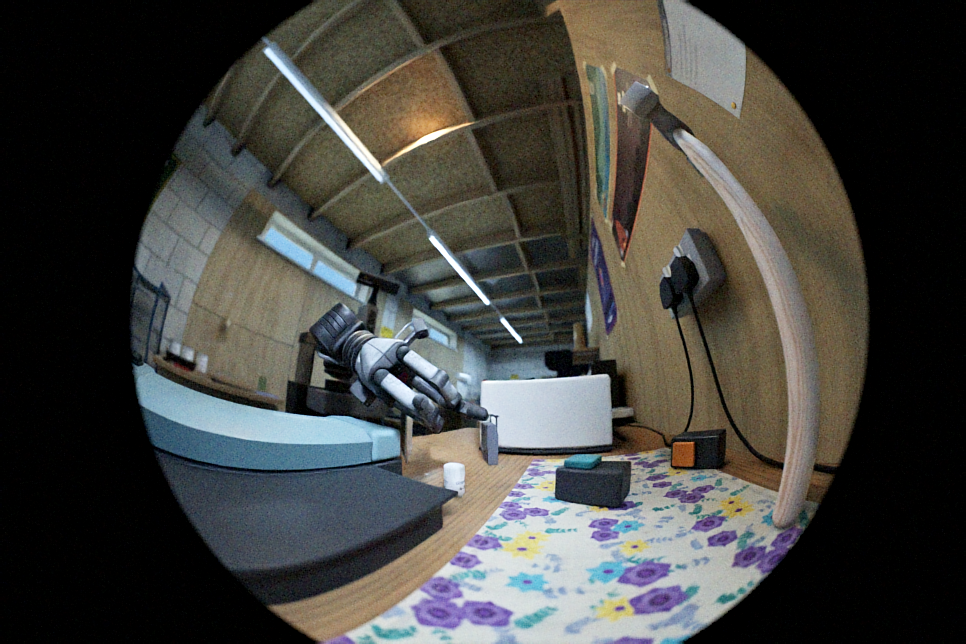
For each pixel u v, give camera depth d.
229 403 0.082
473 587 0.054
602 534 0.096
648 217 0.414
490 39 0.509
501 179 1.532
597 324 1.537
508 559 0.081
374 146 1.124
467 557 0.082
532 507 0.157
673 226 0.313
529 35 0.474
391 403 0.243
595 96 0.412
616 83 0.263
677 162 0.225
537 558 0.081
